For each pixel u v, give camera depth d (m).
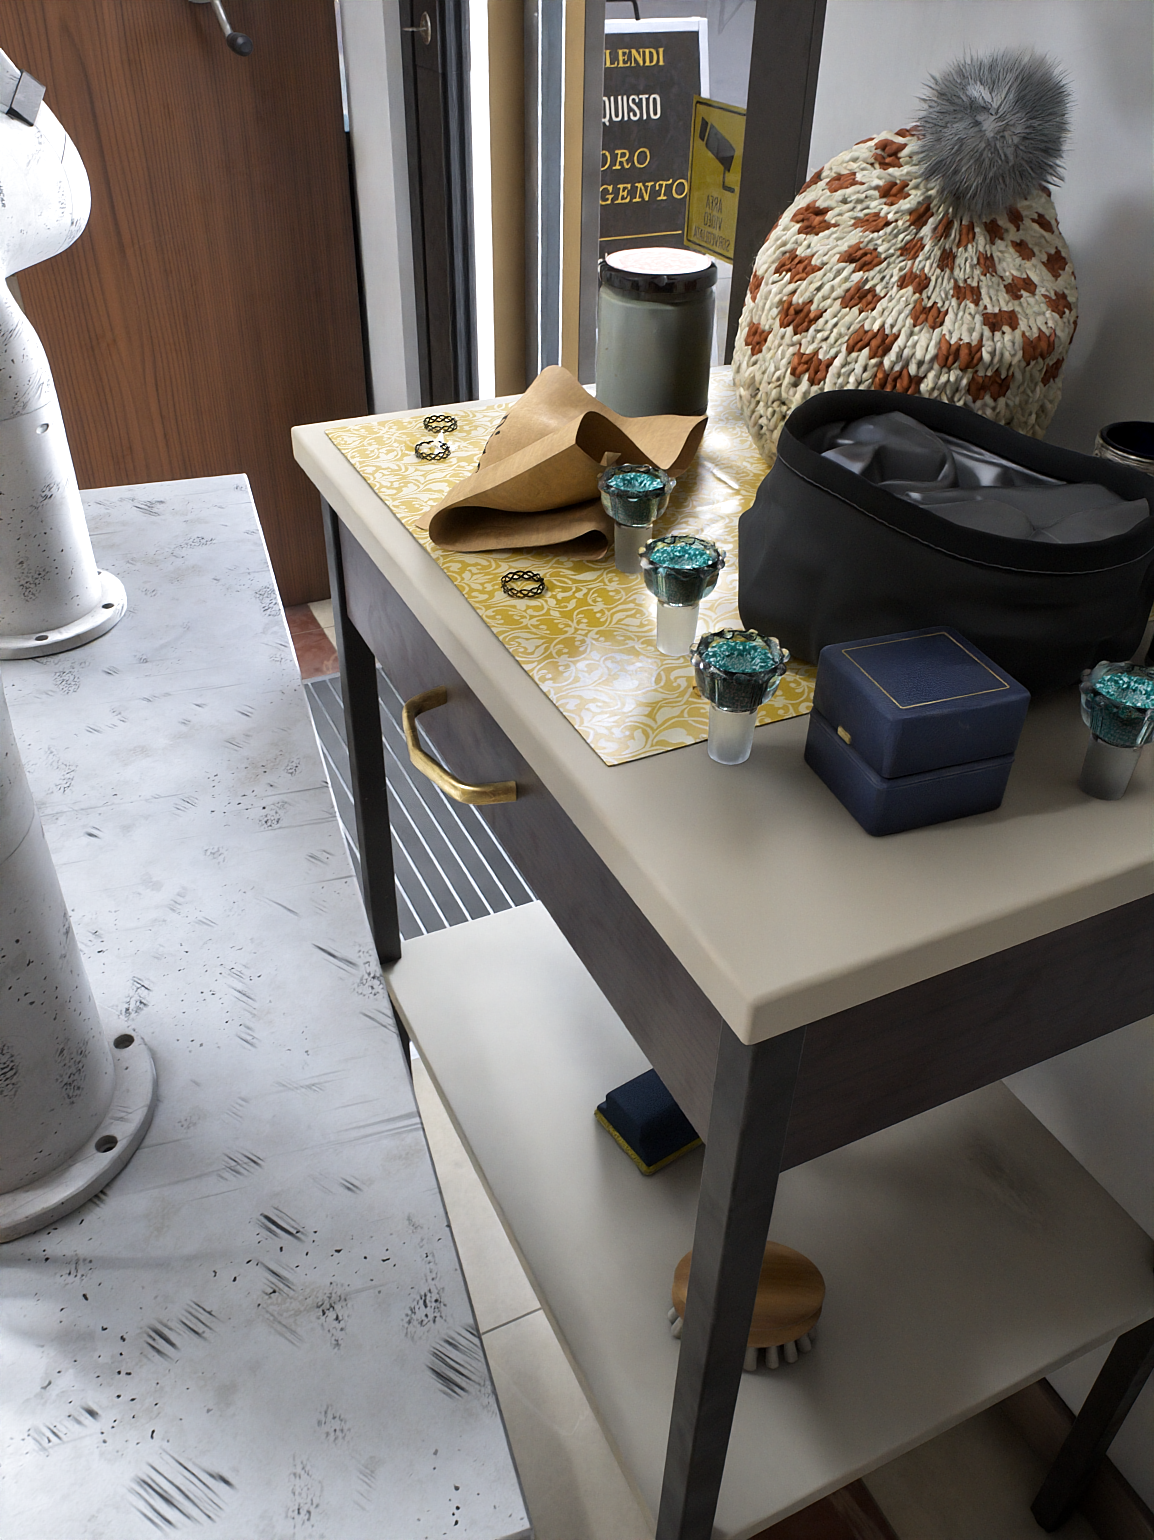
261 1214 0.486
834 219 0.647
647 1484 0.698
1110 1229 0.836
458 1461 0.412
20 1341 0.442
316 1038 0.560
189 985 0.585
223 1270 0.466
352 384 2.074
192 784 0.714
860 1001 0.412
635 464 0.653
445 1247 0.476
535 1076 0.934
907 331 0.624
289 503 2.139
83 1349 0.440
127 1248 0.473
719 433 0.780
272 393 2.023
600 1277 0.801
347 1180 0.499
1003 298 0.635
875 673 0.447
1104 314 0.723
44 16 1.624
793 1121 0.464
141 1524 0.394
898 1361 0.759
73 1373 0.433
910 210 0.641
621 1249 0.818
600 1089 0.926
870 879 0.434
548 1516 1.007
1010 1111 0.916
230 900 0.634
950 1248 0.822
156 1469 0.408
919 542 0.476
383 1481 0.406
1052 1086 0.934
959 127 0.601
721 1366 0.545
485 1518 0.397
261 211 1.867
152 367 1.920
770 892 0.427
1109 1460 0.978
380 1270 0.467
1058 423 0.774
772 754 0.495
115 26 1.663
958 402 0.633
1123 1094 0.867
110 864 0.655
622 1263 0.809
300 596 2.245
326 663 2.089
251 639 0.850
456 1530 0.394
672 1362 0.756
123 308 1.856
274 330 1.970
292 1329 0.448
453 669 0.641
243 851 0.666
